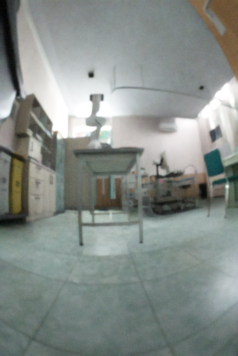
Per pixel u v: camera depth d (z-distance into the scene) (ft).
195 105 14.854
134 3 5.280
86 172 12.704
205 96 12.990
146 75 11.069
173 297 1.273
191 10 5.032
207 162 5.915
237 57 1.019
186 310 0.957
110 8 5.550
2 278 1.065
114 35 7.403
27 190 5.806
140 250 3.287
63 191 11.838
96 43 7.861
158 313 1.044
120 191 16.705
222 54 7.375
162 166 11.779
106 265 2.494
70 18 5.694
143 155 18.086
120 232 5.446
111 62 9.642
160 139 18.765
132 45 8.225
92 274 2.085
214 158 5.357
